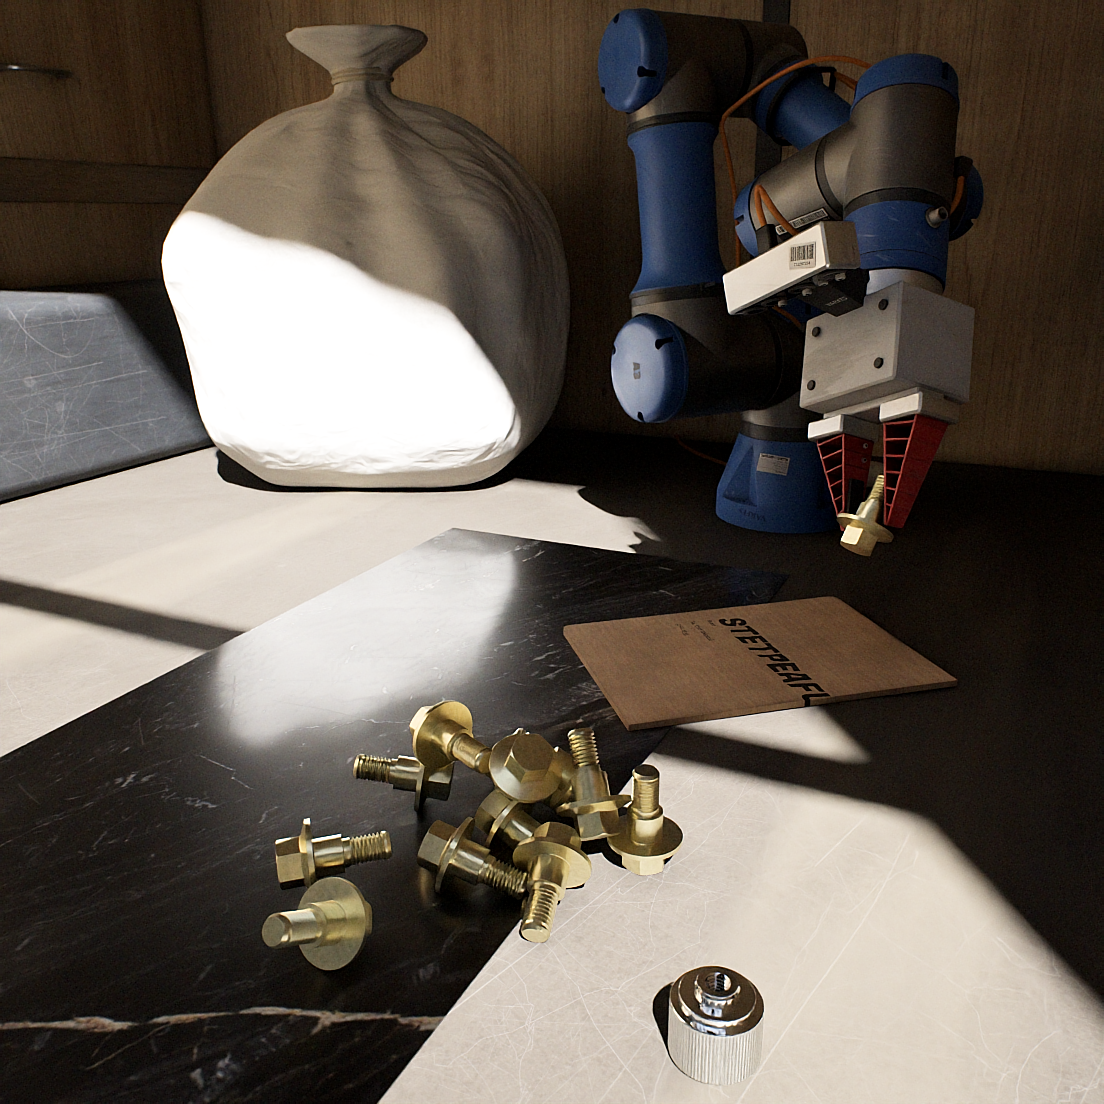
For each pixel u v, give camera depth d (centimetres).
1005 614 71.6
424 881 43.3
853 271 57.8
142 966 38.5
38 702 60.1
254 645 67.6
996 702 58.7
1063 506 97.7
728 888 42.7
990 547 86.0
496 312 96.1
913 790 49.8
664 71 77.6
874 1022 35.6
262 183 94.4
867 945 39.3
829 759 52.7
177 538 91.0
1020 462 112.4
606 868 44.1
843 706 58.4
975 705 58.4
